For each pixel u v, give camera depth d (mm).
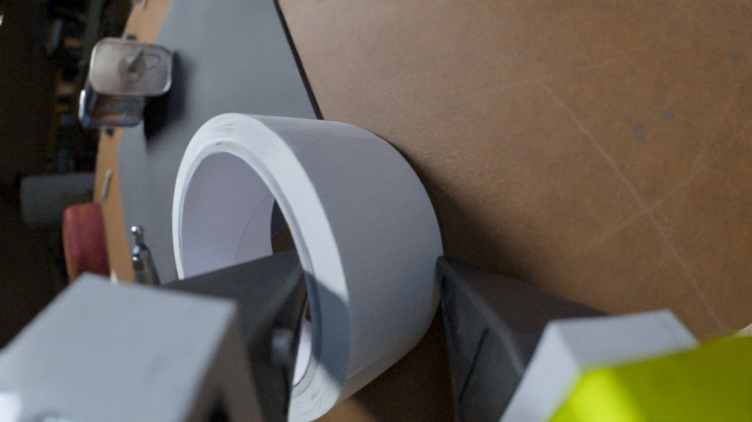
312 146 84
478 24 93
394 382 125
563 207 84
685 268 63
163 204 267
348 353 73
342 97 130
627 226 73
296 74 142
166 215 263
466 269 85
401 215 93
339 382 77
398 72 113
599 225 78
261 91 159
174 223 127
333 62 131
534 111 87
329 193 76
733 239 54
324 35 134
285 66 146
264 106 158
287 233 157
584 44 75
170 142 247
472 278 77
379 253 82
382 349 86
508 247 95
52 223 2706
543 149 86
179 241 125
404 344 99
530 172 89
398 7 110
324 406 82
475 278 77
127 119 275
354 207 80
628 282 73
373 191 88
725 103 52
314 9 136
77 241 526
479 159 98
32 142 3806
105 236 580
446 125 104
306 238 76
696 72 56
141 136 314
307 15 139
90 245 548
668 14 58
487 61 93
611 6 67
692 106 58
